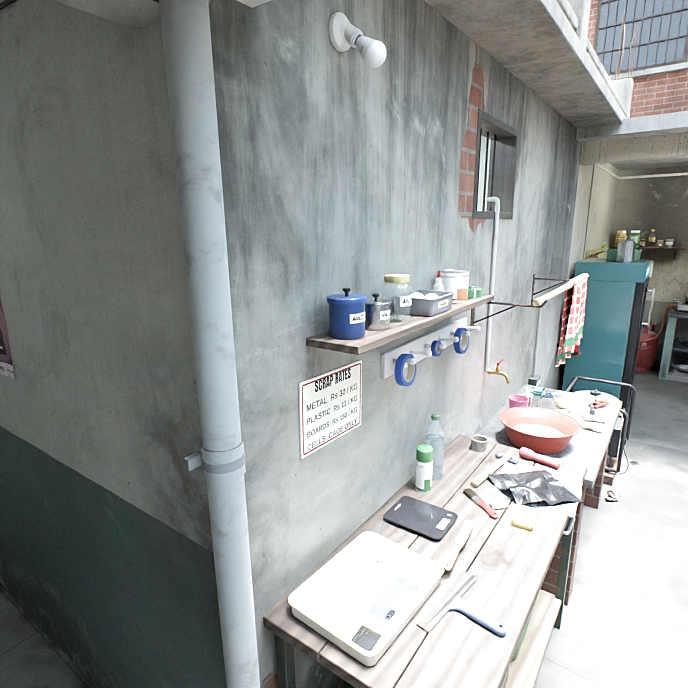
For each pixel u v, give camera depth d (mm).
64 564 1818
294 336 1195
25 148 1273
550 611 2052
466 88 1835
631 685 1884
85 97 1052
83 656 1923
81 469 1519
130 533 1403
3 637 2154
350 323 1191
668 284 5735
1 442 1958
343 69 1209
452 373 2130
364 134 1323
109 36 954
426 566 1374
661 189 5577
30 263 1412
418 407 1877
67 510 1673
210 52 787
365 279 1430
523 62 2061
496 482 1836
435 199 1746
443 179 1778
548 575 2300
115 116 1001
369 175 1371
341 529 1517
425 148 1628
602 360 4029
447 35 1646
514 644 1145
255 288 1062
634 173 5698
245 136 979
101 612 1691
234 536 992
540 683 1898
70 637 1972
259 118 1003
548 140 2923
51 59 1101
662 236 5668
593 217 4704
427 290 1658
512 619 1216
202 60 771
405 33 1424
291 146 1093
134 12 823
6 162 1360
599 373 4065
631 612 2236
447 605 1250
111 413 1308
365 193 1367
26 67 1177
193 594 1252
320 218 1215
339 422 1412
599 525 2882
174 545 1256
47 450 1663
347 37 1144
